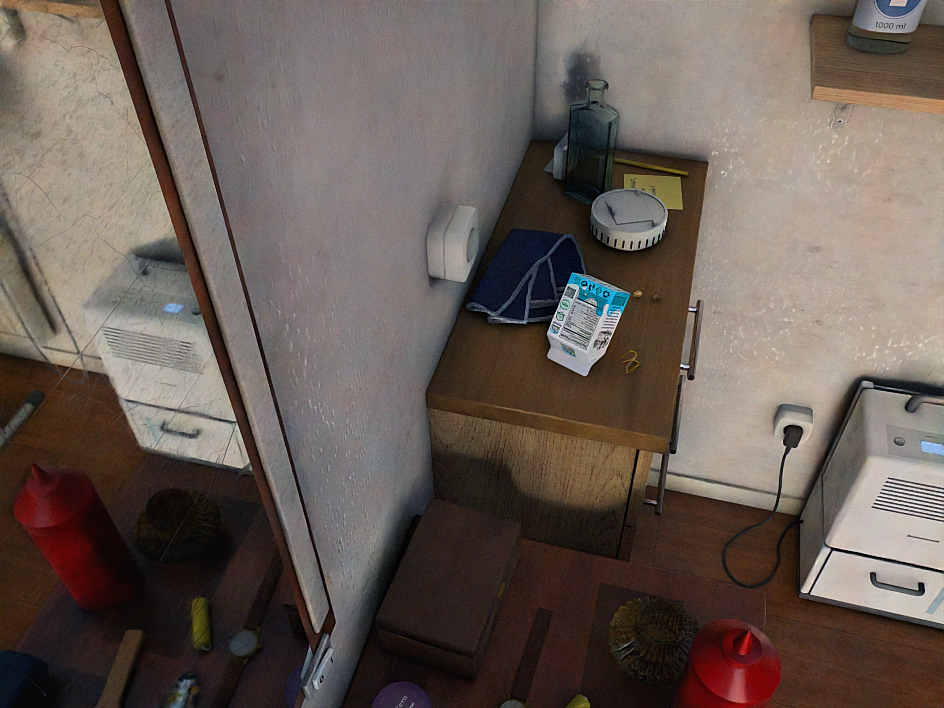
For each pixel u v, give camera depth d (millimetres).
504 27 1117
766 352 1673
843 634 1772
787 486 1929
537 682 945
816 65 1106
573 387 1053
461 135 1001
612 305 1028
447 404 1055
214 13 454
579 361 1067
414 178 852
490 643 978
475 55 998
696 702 786
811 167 1380
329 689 881
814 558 1731
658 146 1426
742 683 743
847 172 1370
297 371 650
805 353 1649
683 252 1237
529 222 1293
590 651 970
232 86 485
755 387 1745
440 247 934
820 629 1781
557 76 1387
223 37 467
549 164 1397
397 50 738
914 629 1778
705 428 1868
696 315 1304
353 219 708
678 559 1903
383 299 824
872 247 1452
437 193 944
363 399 819
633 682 944
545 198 1336
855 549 1660
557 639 980
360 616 947
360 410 816
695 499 2015
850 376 1660
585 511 1143
